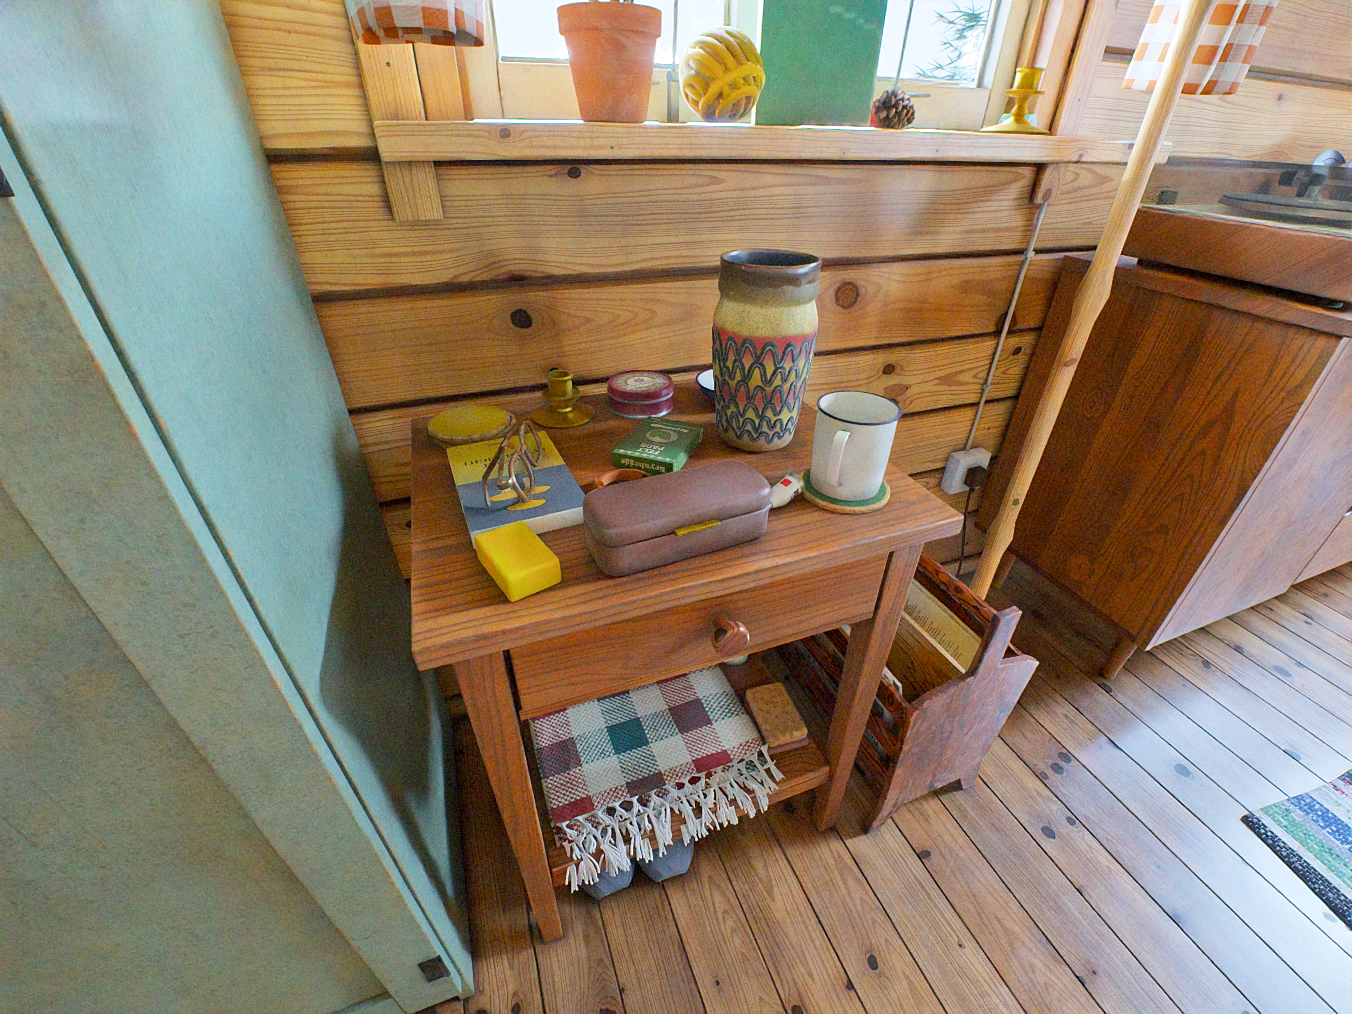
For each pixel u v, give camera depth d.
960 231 0.918
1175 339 0.872
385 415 0.751
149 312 0.284
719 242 0.789
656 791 0.762
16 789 0.337
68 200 0.234
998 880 0.845
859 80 0.675
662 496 0.483
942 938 0.783
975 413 1.155
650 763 0.790
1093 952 0.768
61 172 0.233
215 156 0.418
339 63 0.556
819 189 0.799
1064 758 1.014
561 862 0.699
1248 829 0.907
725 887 0.835
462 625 0.429
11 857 0.360
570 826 0.722
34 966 0.416
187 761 0.371
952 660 0.804
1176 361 0.876
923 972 0.750
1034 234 0.965
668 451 0.623
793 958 0.762
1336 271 0.700
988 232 0.938
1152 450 0.935
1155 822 0.918
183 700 0.339
